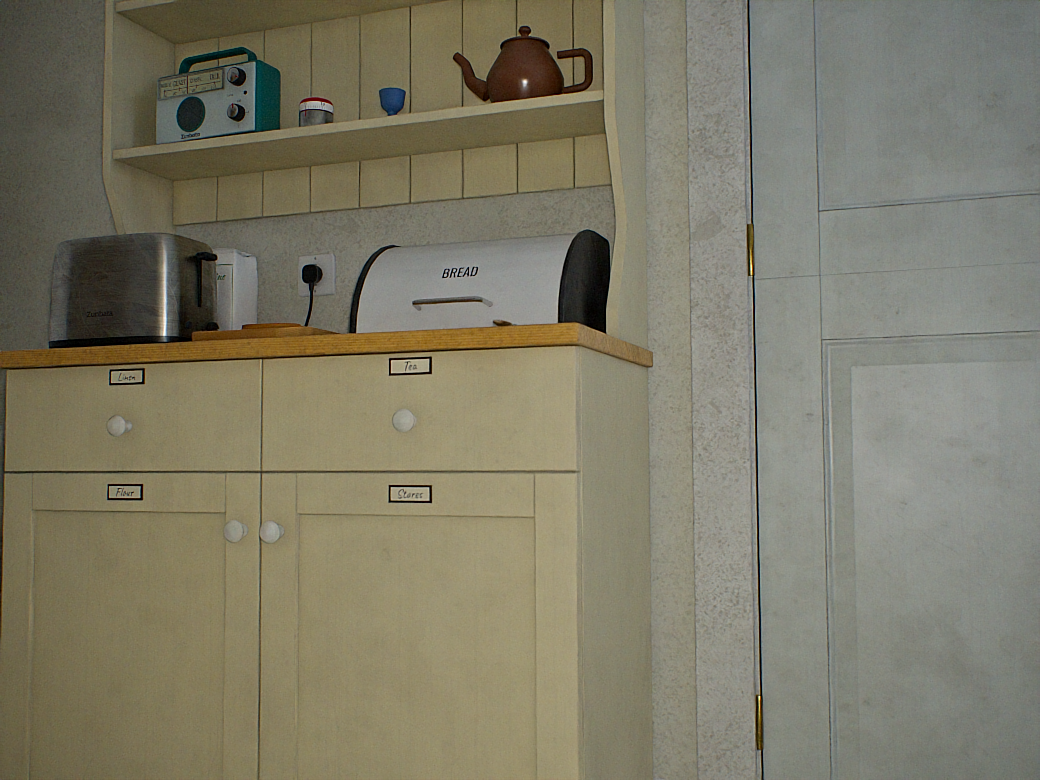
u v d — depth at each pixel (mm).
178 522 1757
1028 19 1774
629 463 1794
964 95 1801
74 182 2424
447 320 1705
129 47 2176
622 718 1713
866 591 1810
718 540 1873
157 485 1766
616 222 1827
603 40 1785
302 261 2201
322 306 2190
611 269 1793
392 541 1625
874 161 1844
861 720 1802
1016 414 1747
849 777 1807
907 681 1781
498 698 1555
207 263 1895
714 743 1856
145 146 2096
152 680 1758
